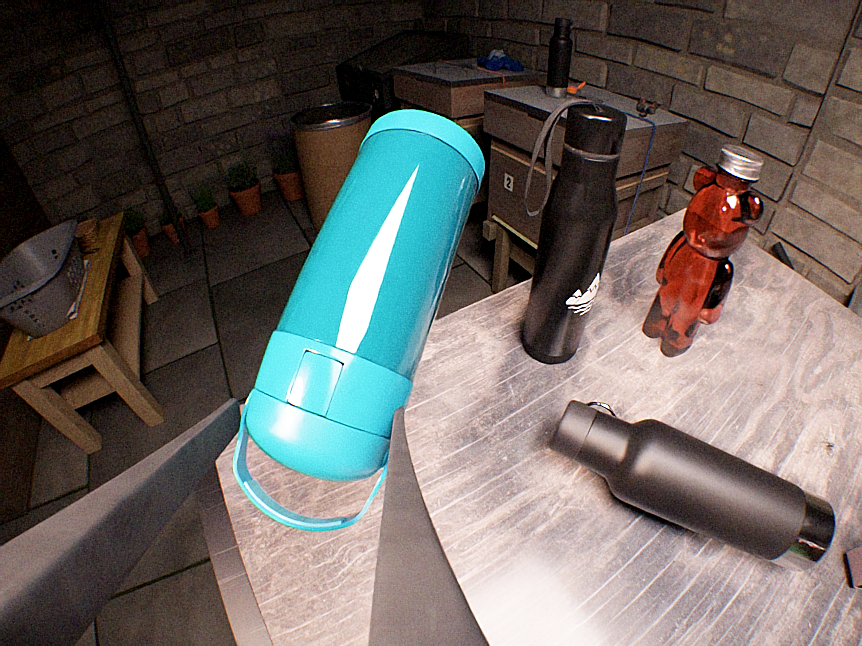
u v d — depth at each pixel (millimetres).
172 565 882
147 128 1884
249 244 2123
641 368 409
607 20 1331
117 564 73
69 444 1146
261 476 329
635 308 480
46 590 50
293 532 291
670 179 1422
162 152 2028
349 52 2292
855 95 691
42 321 872
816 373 376
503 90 1195
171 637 728
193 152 2140
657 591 238
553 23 1551
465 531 294
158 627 742
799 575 219
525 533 289
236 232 2235
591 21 1382
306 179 1912
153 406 1211
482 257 1942
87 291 1066
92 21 1355
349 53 2296
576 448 295
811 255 979
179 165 2135
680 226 634
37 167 1583
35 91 1376
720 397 370
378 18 2227
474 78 1359
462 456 346
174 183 2183
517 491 318
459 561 275
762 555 217
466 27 1892
